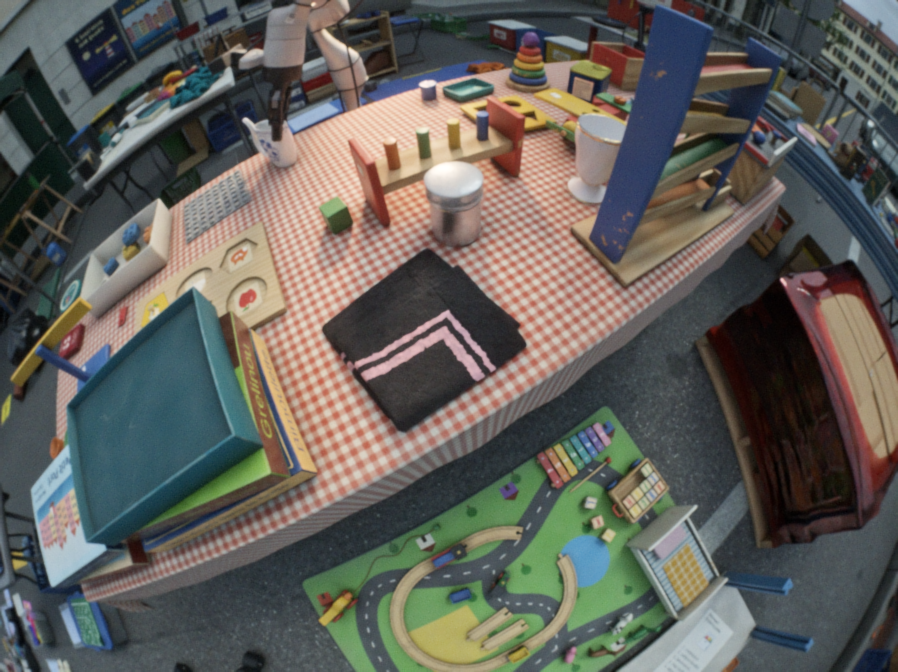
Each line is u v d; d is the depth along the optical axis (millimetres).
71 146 1828
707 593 658
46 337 298
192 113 1171
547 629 768
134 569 282
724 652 563
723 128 275
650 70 211
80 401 263
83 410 259
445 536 941
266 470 259
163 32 2563
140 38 2355
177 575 305
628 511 874
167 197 1715
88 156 943
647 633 709
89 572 223
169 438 242
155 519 235
